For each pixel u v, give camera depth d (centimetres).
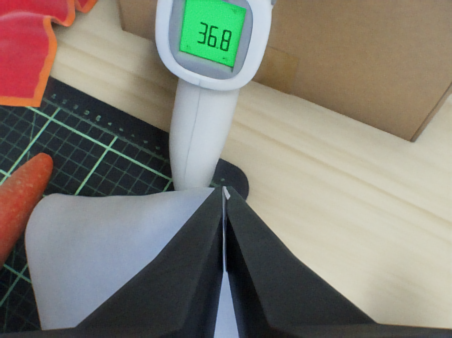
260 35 19.2
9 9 38.1
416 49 26.8
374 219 31.4
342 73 31.2
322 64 31.3
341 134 34.2
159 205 15.5
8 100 34.3
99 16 38.6
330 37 29.0
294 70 33.0
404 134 33.6
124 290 8.1
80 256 19.2
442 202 32.1
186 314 7.4
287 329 6.5
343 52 29.6
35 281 23.9
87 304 19.7
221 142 25.8
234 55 20.9
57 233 21.4
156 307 7.6
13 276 28.8
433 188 32.5
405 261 30.2
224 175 32.2
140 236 16.0
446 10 23.7
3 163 32.2
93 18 38.5
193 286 8.2
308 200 31.9
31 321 27.6
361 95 32.2
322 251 30.4
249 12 18.8
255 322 8.4
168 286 8.2
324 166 33.0
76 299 20.1
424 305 28.9
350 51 29.2
